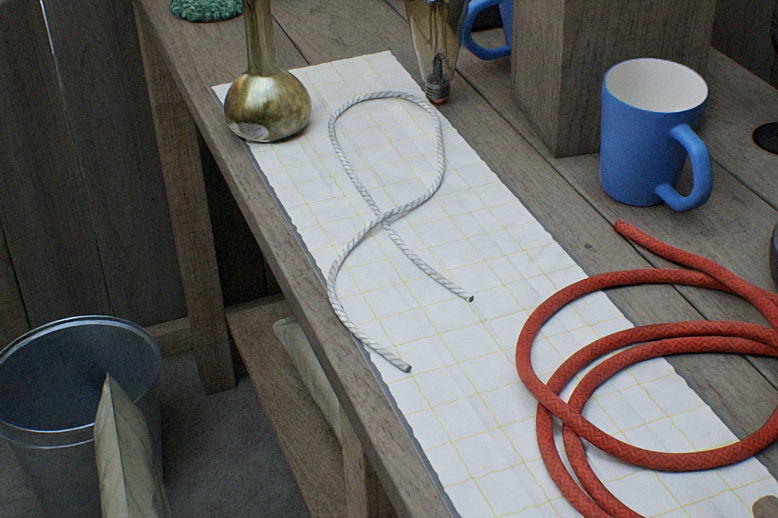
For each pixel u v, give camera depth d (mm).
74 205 1966
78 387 1954
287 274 944
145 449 1523
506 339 862
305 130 1147
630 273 908
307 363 1793
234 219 2102
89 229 2002
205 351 2064
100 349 1926
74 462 1730
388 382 826
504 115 1160
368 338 859
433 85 1165
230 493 1920
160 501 1470
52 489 1787
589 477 727
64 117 1872
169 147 1813
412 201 1014
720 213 995
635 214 998
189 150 1829
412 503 730
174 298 2149
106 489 1443
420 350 855
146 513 1397
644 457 739
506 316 884
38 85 1826
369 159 1094
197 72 1269
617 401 800
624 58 1035
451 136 1125
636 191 993
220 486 1934
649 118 933
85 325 1903
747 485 731
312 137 1134
